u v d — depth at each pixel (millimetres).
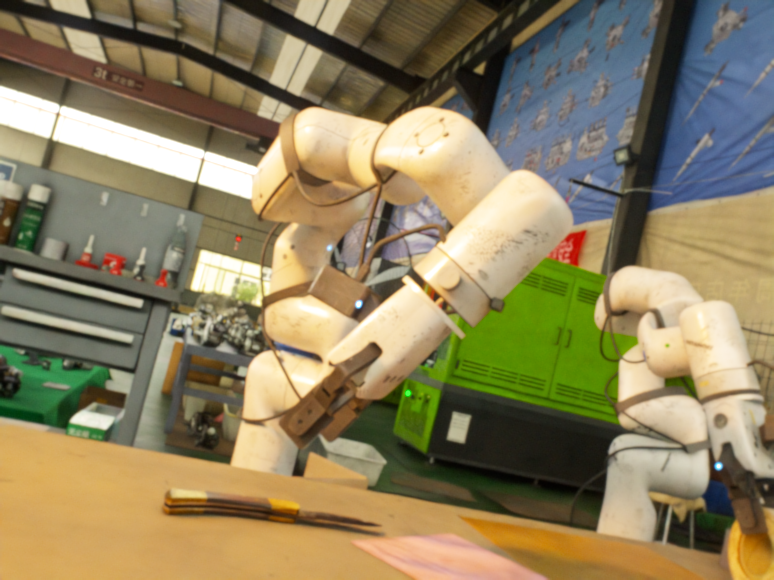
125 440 2181
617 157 8297
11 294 2081
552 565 696
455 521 784
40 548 426
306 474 2334
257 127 24160
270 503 608
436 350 5580
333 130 785
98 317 2156
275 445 973
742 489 793
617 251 8060
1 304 2073
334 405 536
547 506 4428
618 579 705
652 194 8288
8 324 2079
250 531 563
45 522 471
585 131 10181
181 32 23433
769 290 6238
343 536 615
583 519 4282
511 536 779
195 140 29830
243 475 750
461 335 568
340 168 806
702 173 7480
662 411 1234
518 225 543
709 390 872
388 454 4966
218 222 30140
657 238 7975
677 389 1269
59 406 3124
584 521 4221
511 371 5004
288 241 964
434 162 579
